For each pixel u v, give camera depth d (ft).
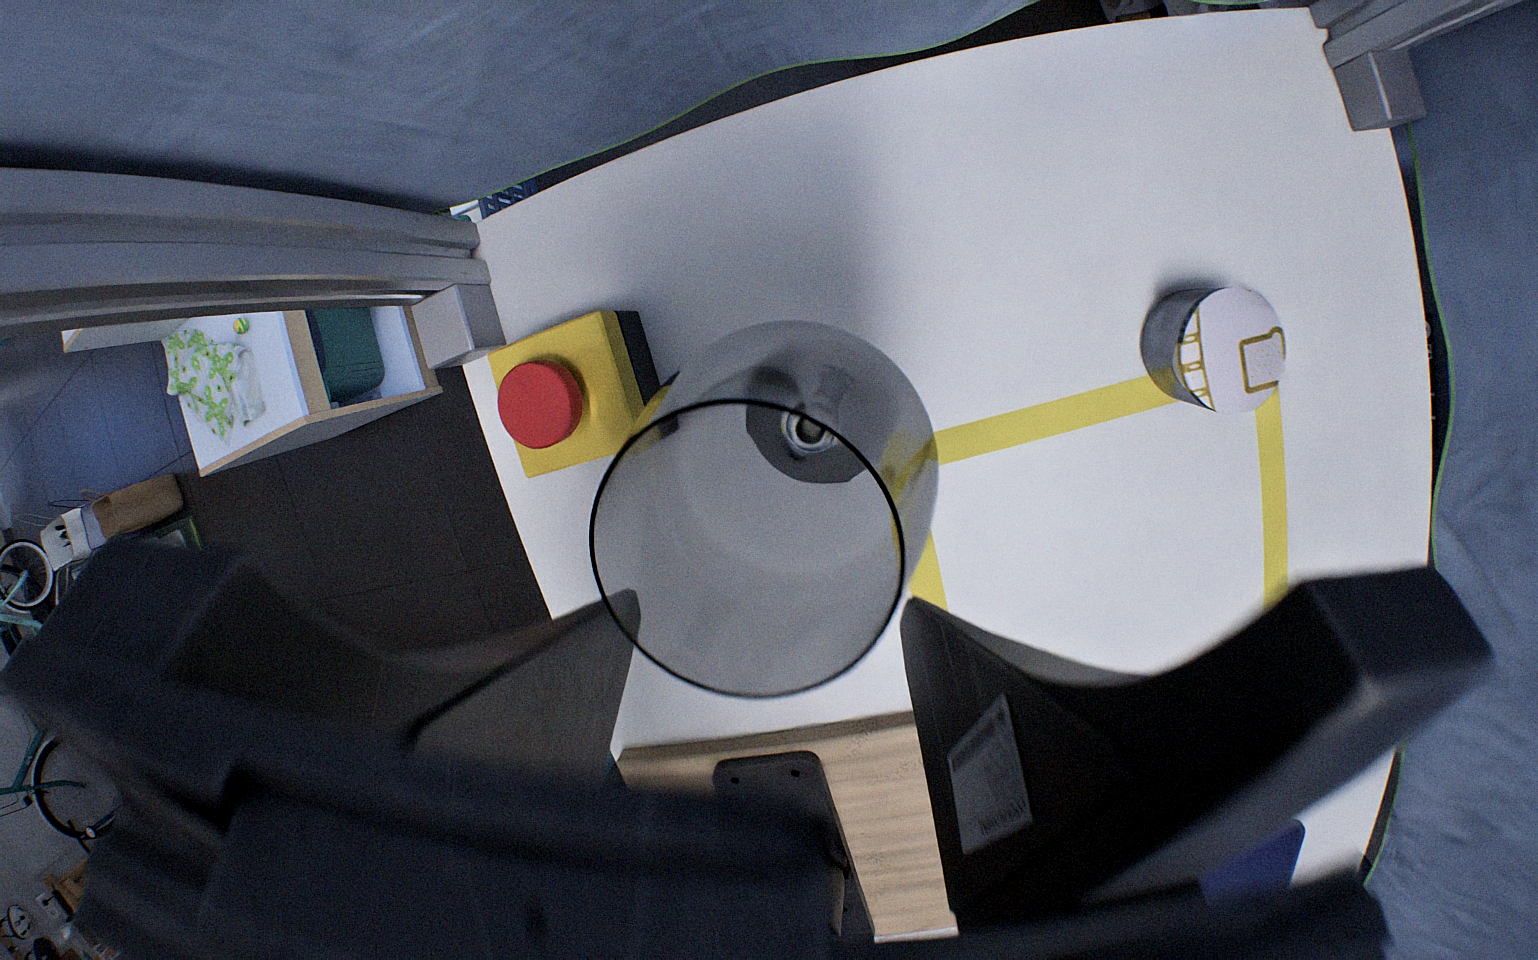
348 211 0.756
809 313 1.036
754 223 1.015
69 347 2.414
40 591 7.213
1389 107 0.642
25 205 0.295
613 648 0.411
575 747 0.334
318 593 5.254
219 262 0.534
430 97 0.639
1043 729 0.226
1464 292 0.700
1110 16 2.997
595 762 0.372
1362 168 0.772
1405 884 0.917
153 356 5.092
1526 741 0.592
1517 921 0.480
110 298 0.421
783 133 0.970
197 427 3.329
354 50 0.478
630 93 0.835
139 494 4.846
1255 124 0.808
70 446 5.945
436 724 0.190
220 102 0.445
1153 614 1.049
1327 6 0.663
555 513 1.208
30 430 6.252
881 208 0.974
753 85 3.578
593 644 0.367
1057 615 1.083
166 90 0.376
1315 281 0.850
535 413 0.882
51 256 0.329
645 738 1.307
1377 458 0.890
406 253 0.881
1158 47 0.813
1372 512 0.914
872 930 1.251
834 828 1.180
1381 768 1.020
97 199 0.375
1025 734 0.242
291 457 4.925
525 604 4.769
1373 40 0.599
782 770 1.162
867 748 1.154
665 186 1.023
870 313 1.019
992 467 1.043
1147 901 0.183
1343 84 0.725
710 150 0.996
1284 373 0.902
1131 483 1.004
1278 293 0.872
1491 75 0.468
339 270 0.729
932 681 0.383
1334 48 0.700
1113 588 1.052
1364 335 0.847
